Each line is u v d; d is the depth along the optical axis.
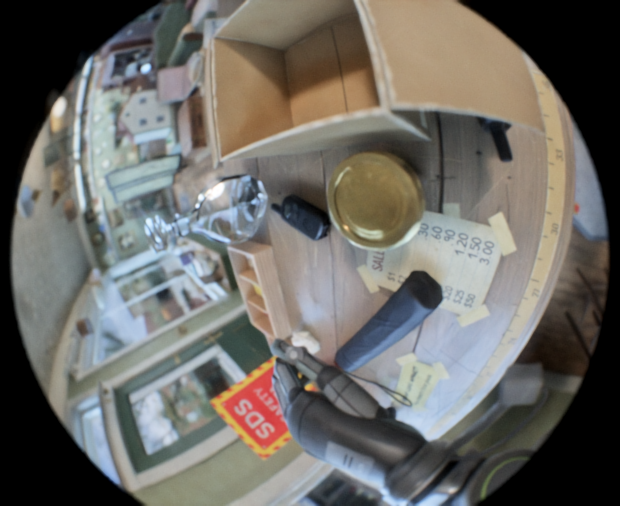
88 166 2.600
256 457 0.654
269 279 0.452
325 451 0.113
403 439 0.092
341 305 0.362
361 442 0.099
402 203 0.141
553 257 0.103
